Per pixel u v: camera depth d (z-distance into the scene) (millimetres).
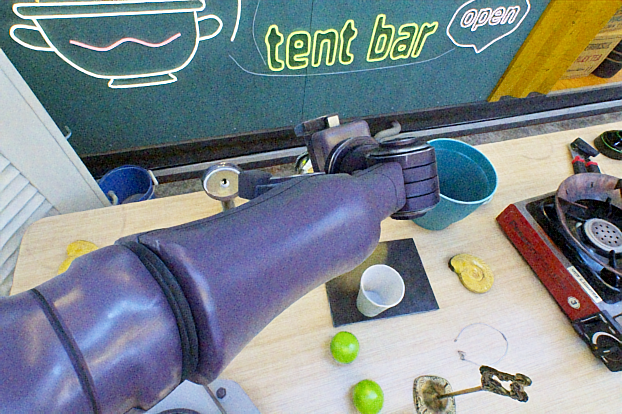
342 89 1599
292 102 1582
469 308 734
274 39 1304
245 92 1467
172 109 1436
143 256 94
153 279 89
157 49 1214
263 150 1812
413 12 1369
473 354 680
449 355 675
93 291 84
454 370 660
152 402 88
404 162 236
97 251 94
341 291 723
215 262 97
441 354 675
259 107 1554
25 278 694
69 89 1247
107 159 1534
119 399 82
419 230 836
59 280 86
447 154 820
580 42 1772
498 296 755
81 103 1303
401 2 1320
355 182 163
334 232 141
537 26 1583
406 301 722
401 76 1631
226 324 95
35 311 79
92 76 1230
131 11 1094
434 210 739
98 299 83
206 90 1406
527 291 767
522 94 1963
